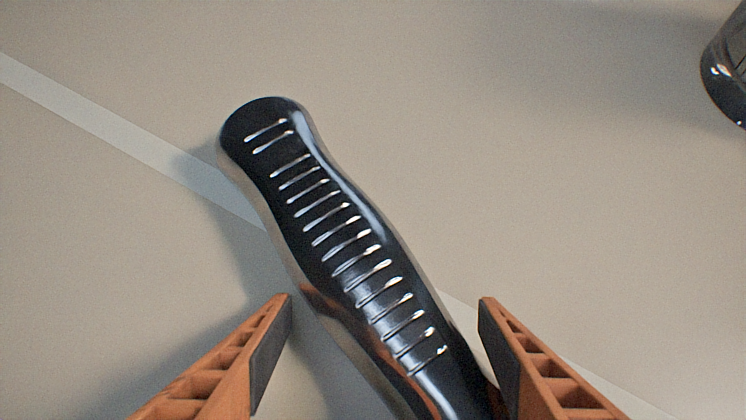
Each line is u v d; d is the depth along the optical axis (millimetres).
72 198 198
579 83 226
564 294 181
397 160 207
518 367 115
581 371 168
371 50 234
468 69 229
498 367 132
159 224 193
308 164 169
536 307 178
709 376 168
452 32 240
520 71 229
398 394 139
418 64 230
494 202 198
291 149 172
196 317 176
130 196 198
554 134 213
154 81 225
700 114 218
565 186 201
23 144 209
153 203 197
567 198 199
